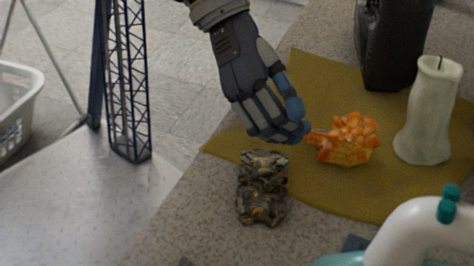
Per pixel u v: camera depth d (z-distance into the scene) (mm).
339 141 600
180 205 578
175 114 2159
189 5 641
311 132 634
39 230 1448
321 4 971
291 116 557
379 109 726
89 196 1551
